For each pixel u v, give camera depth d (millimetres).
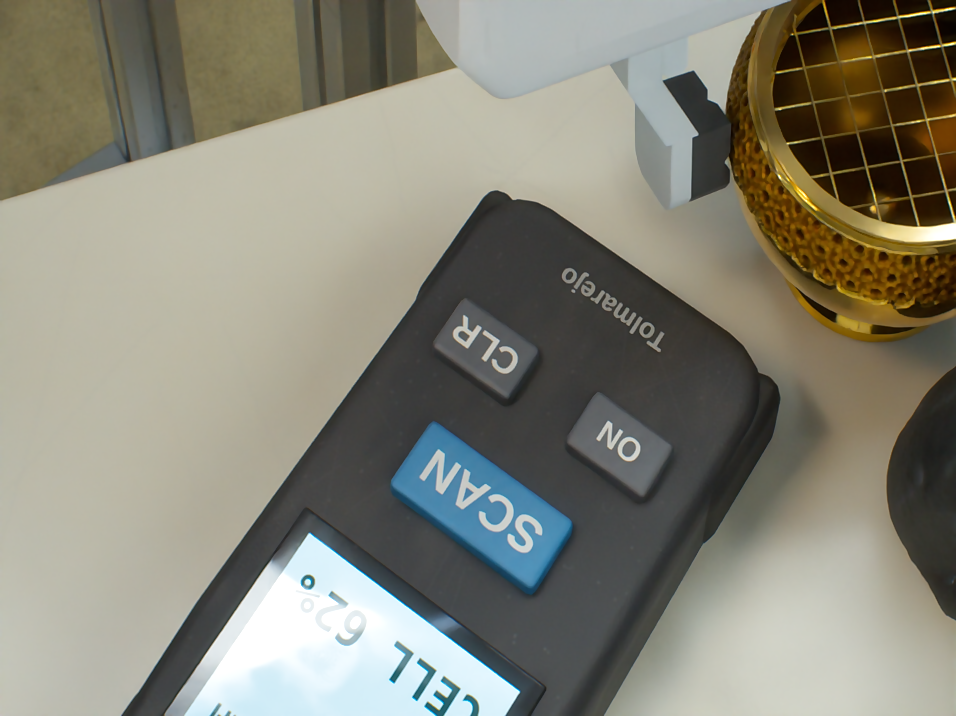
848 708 507
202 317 537
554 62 464
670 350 513
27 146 1673
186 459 521
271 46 1726
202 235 546
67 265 540
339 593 481
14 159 1668
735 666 510
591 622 484
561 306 515
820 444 535
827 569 521
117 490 517
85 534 512
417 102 567
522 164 561
